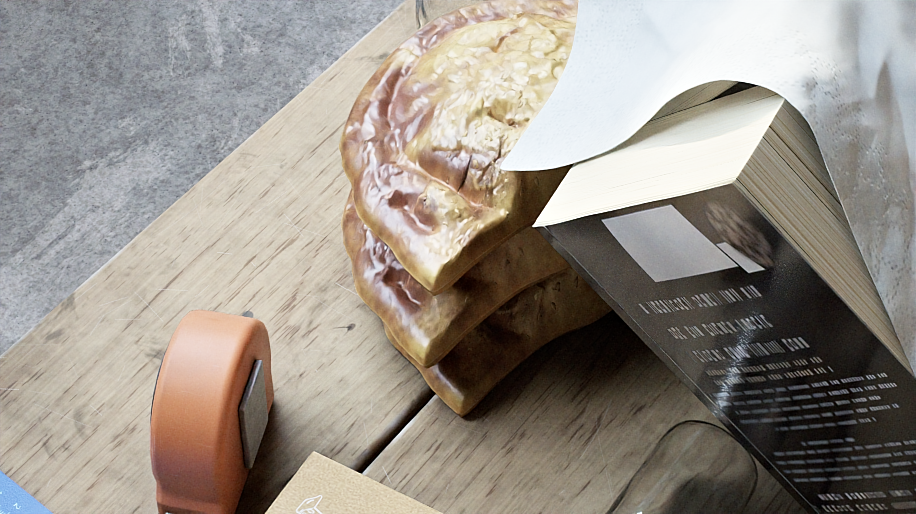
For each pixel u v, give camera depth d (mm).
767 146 557
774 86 566
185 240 787
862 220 571
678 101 643
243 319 684
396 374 742
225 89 2070
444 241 674
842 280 567
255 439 694
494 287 715
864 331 573
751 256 574
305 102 841
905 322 576
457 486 708
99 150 2007
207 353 664
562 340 754
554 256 720
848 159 572
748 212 557
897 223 581
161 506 685
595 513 701
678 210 576
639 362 747
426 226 683
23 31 2127
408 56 739
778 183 558
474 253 677
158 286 770
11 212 1948
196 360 663
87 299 765
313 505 659
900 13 616
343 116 835
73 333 754
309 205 800
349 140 713
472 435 723
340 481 666
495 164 686
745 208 556
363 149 706
